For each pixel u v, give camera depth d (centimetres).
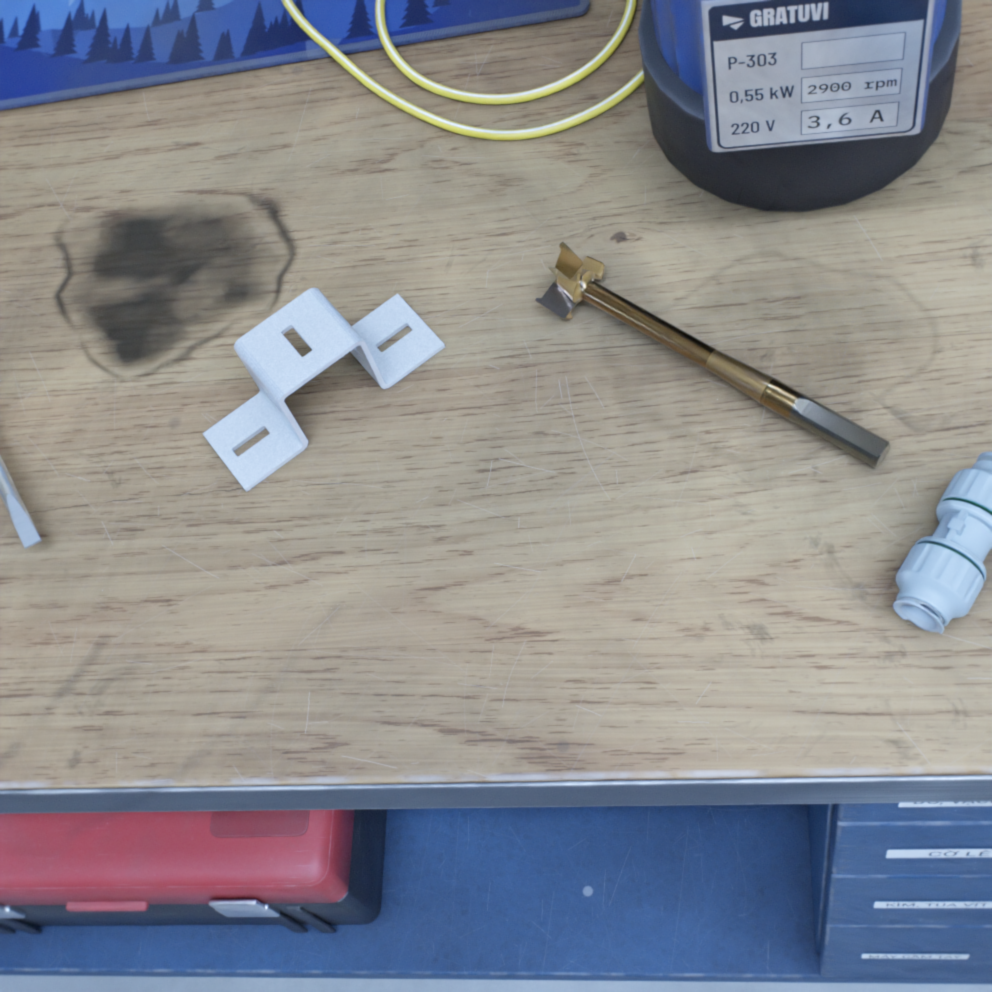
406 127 75.1
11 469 69.5
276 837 111.0
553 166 72.1
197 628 63.7
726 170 66.8
